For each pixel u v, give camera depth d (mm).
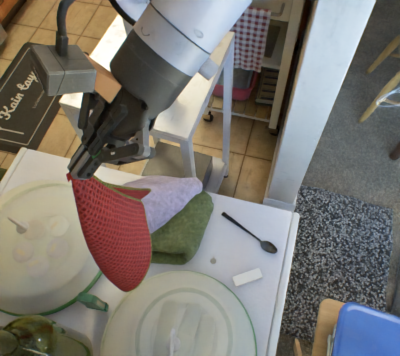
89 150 408
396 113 2081
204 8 330
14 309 756
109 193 522
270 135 2029
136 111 378
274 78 1947
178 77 363
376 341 823
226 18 343
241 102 1948
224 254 842
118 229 552
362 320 844
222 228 871
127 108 385
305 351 1529
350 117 2075
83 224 500
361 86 2177
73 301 790
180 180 891
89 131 413
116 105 382
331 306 977
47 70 302
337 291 1632
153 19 340
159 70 352
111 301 799
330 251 1716
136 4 880
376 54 2294
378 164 1931
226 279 816
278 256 837
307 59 995
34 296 807
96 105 403
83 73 318
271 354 744
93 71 323
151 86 359
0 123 2092
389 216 1785
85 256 776
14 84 2225
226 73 1273
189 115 1001
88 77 324
